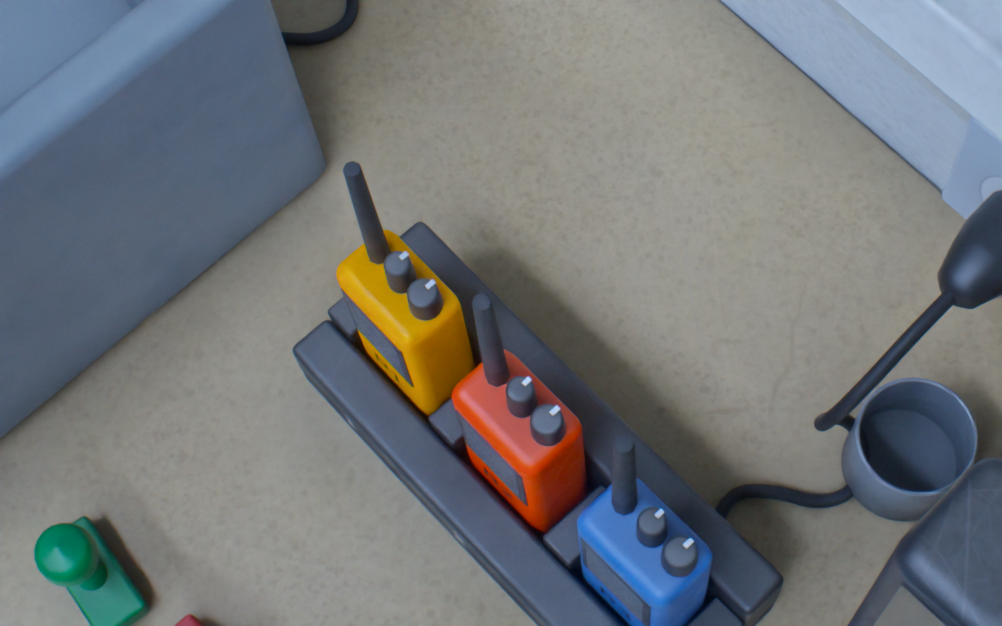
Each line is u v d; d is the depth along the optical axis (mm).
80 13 758
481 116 938
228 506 820
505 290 885
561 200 913
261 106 810
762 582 749
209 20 731
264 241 895
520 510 782
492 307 652
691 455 842
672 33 968
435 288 726
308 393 852
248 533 813
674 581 679
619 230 905
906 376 866
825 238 905
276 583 801
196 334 867
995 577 404
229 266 887
